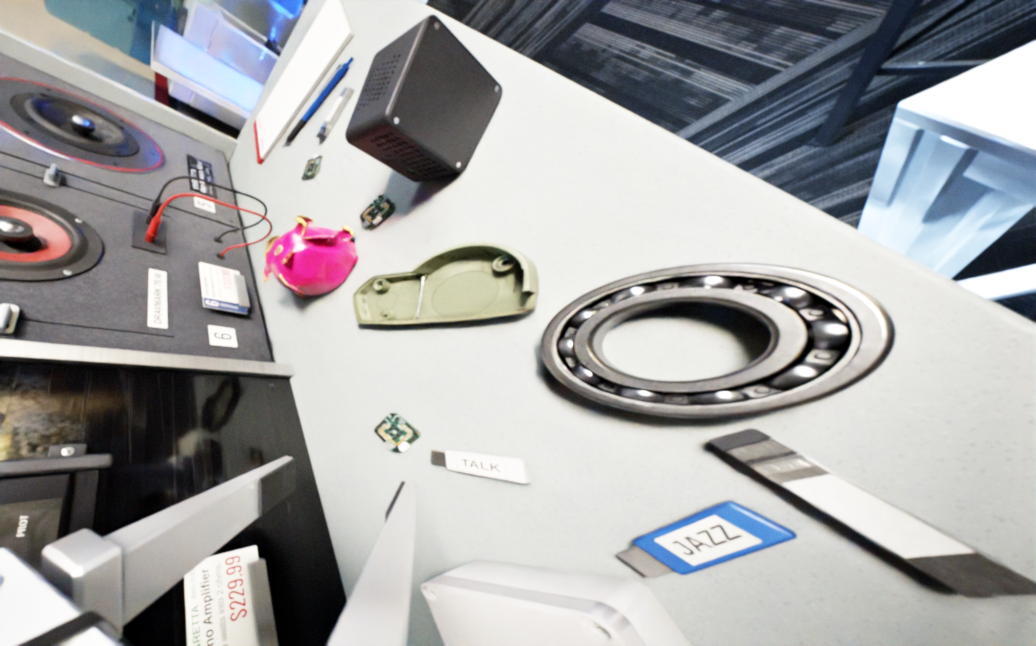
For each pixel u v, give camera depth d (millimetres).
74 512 180
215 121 1536
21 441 225
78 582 71
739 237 131
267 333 451
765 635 115
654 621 125
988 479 91
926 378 99
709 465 130
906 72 433
